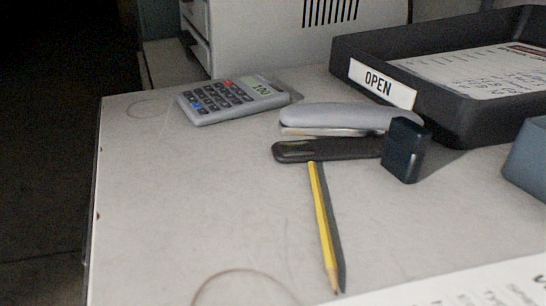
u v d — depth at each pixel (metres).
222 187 0.360
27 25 5.087
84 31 4.271
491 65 0.501
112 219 0.340
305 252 0.278
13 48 4.002
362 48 0.557
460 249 0.264
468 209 0.295
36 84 2.853
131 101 0.571
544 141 0.281
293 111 0.360
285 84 0.552
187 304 0.253
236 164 0.390
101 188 0.384
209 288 0.262
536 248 0.258
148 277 0.278
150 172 0.398
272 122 0.458
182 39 0.831
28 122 2.252
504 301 0.228
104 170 0.413
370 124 0.346
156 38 1.498
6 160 1.879
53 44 3.917
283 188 0.346
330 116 0.347
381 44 0.557
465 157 0.351
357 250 0.274
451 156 0.355
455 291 0.236
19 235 1.373
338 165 0.365
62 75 2.961
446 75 0.493
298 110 0.360
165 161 0.413
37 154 1.892
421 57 0.557
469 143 0.353
